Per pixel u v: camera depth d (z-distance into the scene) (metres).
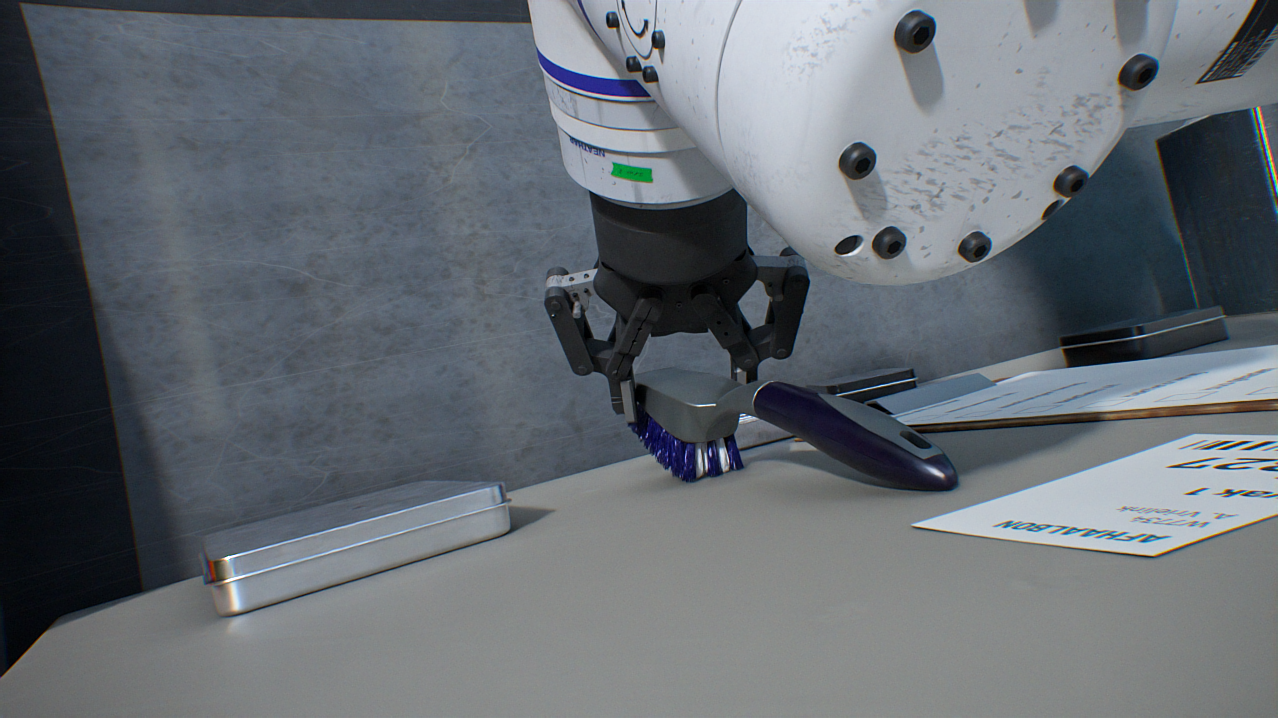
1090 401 0.449
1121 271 1.041
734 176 0.204
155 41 0.595
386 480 0.620
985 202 0.200
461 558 0.397
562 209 0.715
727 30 0.185
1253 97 0.281
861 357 0.840
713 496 0.417
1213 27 0.239
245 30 0.622
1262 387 0.386
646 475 0.564
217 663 0.296
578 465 0.689
